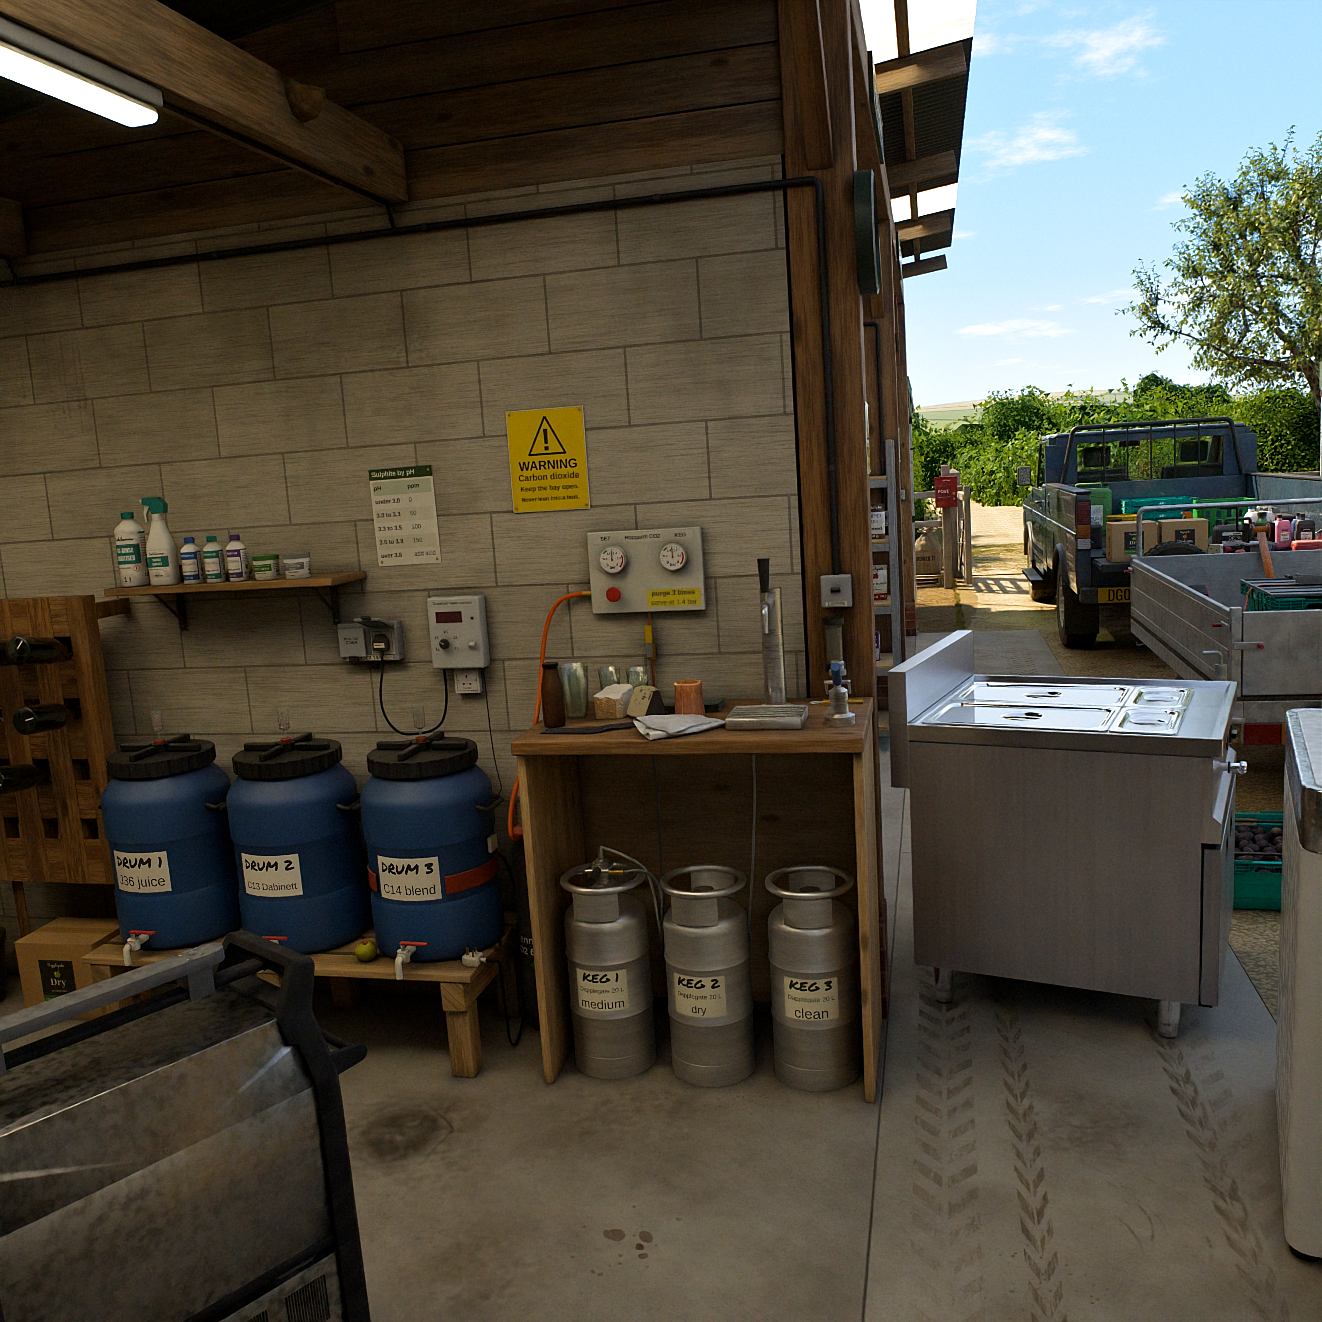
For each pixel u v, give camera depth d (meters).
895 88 4.987
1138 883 3.189
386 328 3.508
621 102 3.252
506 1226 2.637
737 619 3.410
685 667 3.470
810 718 3.120
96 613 3.714
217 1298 1.900
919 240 9.801
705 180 3.224
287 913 3.420
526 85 3.304
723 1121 3.010
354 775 3.785
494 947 3.428
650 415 3.369
